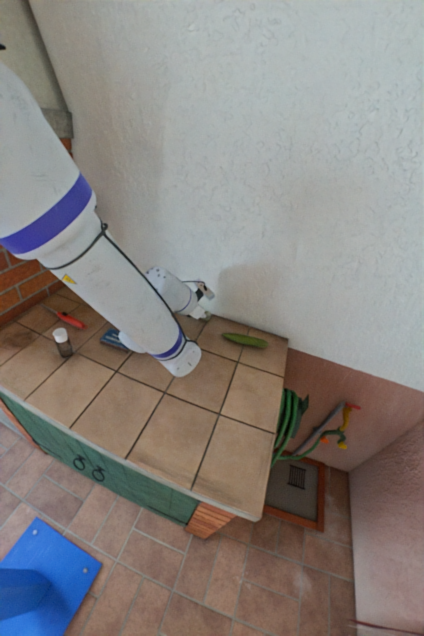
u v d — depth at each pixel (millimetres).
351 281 748
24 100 164
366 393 968
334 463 1335
